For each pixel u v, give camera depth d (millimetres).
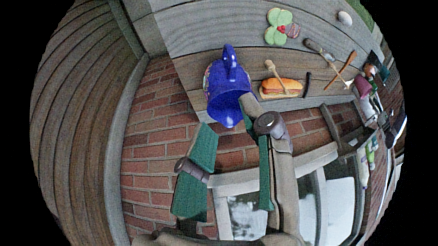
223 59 198
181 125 534
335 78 269
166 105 600
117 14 318
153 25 604
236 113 246
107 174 350
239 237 1260
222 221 397
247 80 187
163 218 348
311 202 1251
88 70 275
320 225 283
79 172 199
